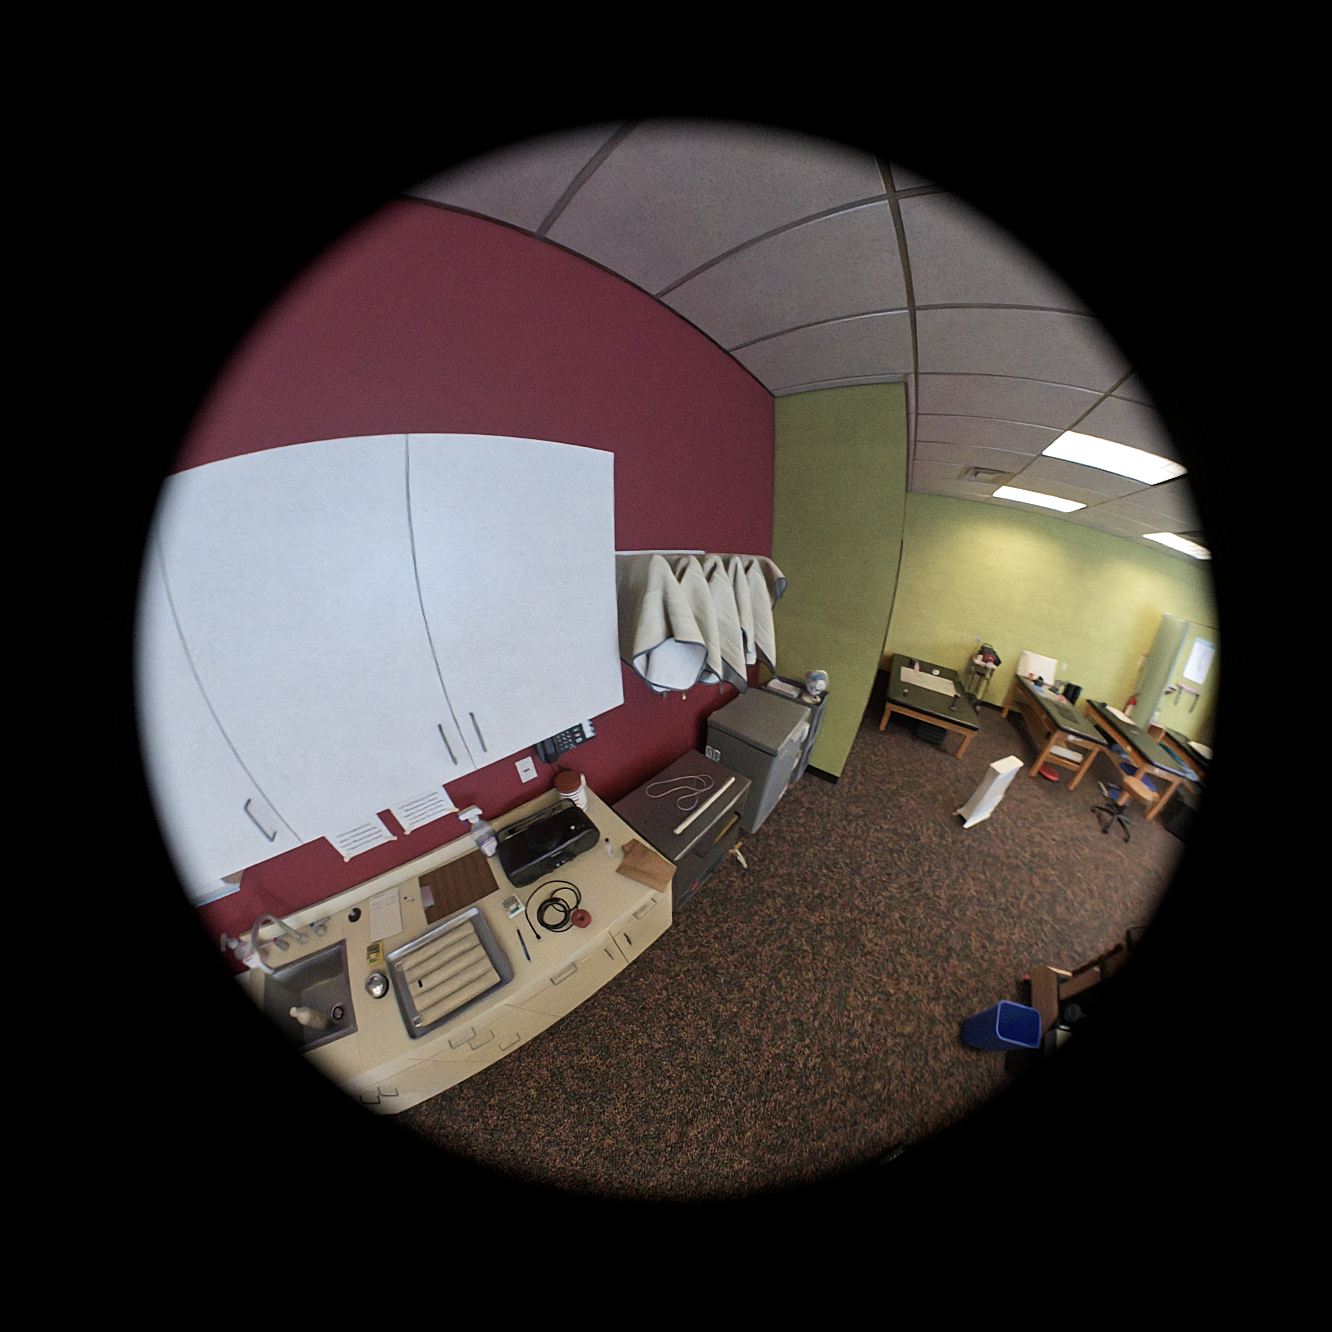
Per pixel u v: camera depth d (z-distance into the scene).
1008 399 0.678
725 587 0.961
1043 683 2.284
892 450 1.287
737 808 1.381
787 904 1.340
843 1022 0.631
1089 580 1.579
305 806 0.266
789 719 1.784
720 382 1.221
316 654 0.283
